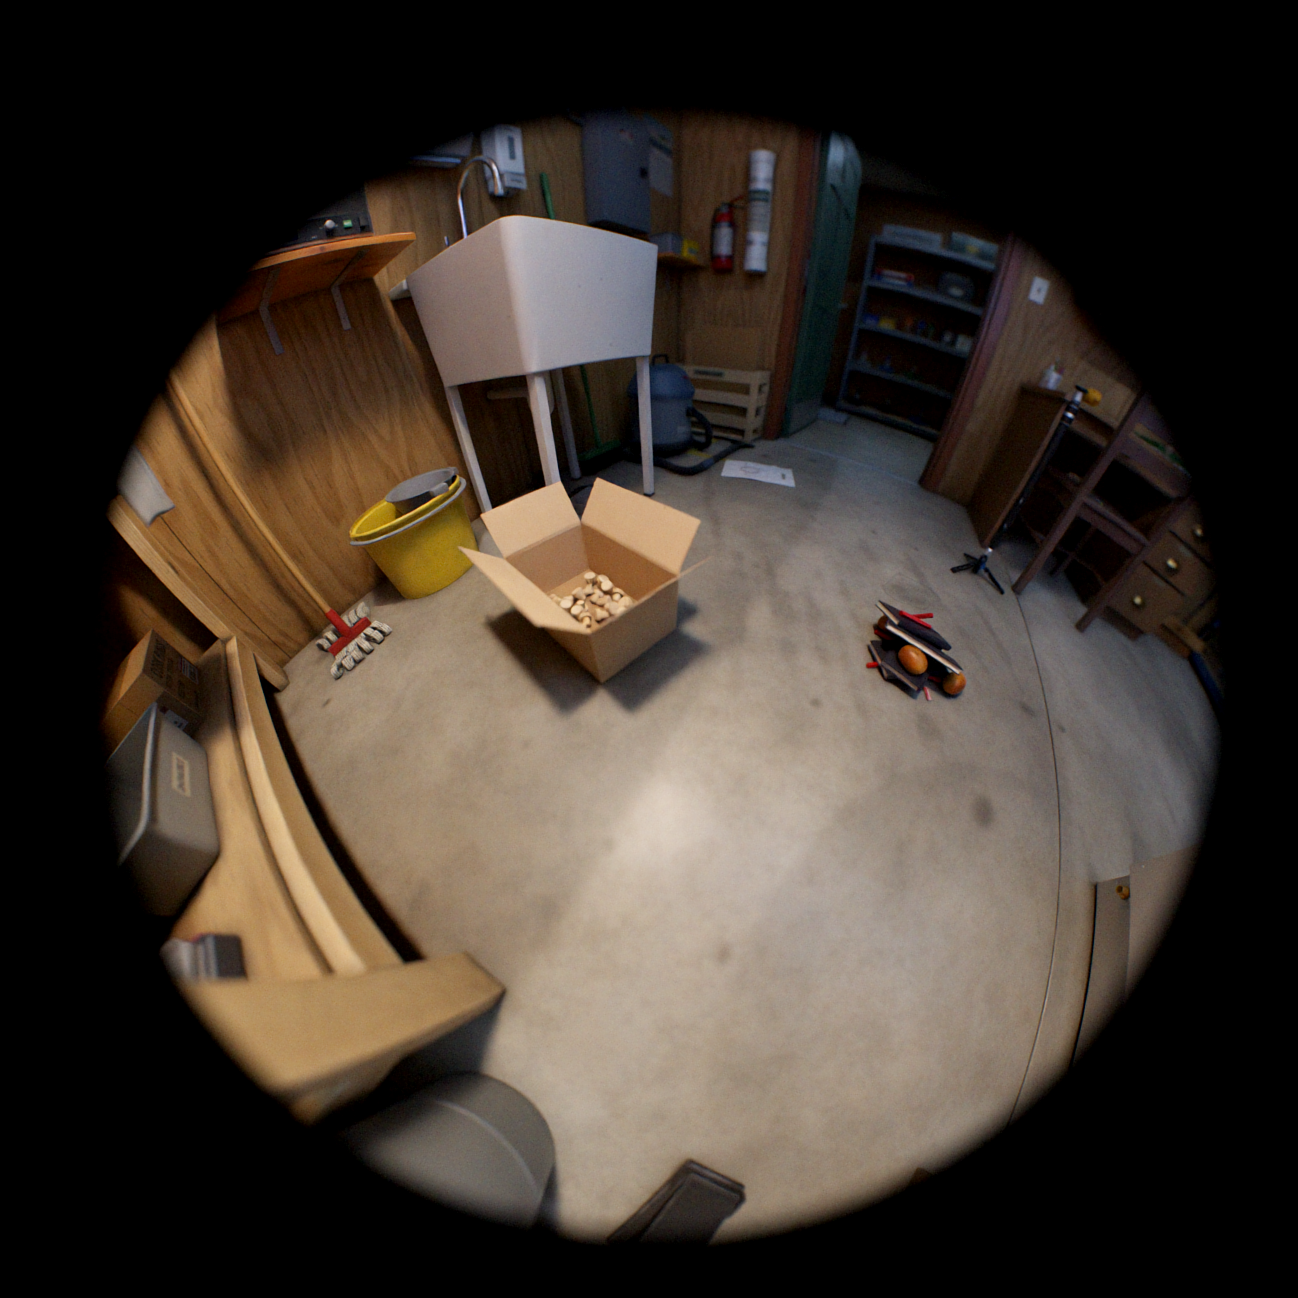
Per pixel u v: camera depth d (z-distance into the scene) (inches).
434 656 29.67
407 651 30.19
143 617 12.77
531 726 25.07
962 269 49.58
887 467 65.20
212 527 16.97
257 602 24.20
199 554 16.65
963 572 38.65
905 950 14.66
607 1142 8.98
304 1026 4.16
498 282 16.16
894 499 52.62
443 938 15.74
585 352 25.22
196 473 13.43
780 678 27.55
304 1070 3.01
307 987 5.42
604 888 18.24
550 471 30.82
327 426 22.99
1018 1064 7.77
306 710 25.71
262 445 18.07
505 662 29.03
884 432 92.75
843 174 25.07
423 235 16.77
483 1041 12.23
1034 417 29.20
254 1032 2.79
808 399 73.33
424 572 33.18
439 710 25.94
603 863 19.15
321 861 11.80
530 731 24.81
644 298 25.72
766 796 21.56
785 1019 13.24
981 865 16.98
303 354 16.50
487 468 44.19
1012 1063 7.99
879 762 22.61
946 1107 7.66
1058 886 14.60
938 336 71.16
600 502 30.03
